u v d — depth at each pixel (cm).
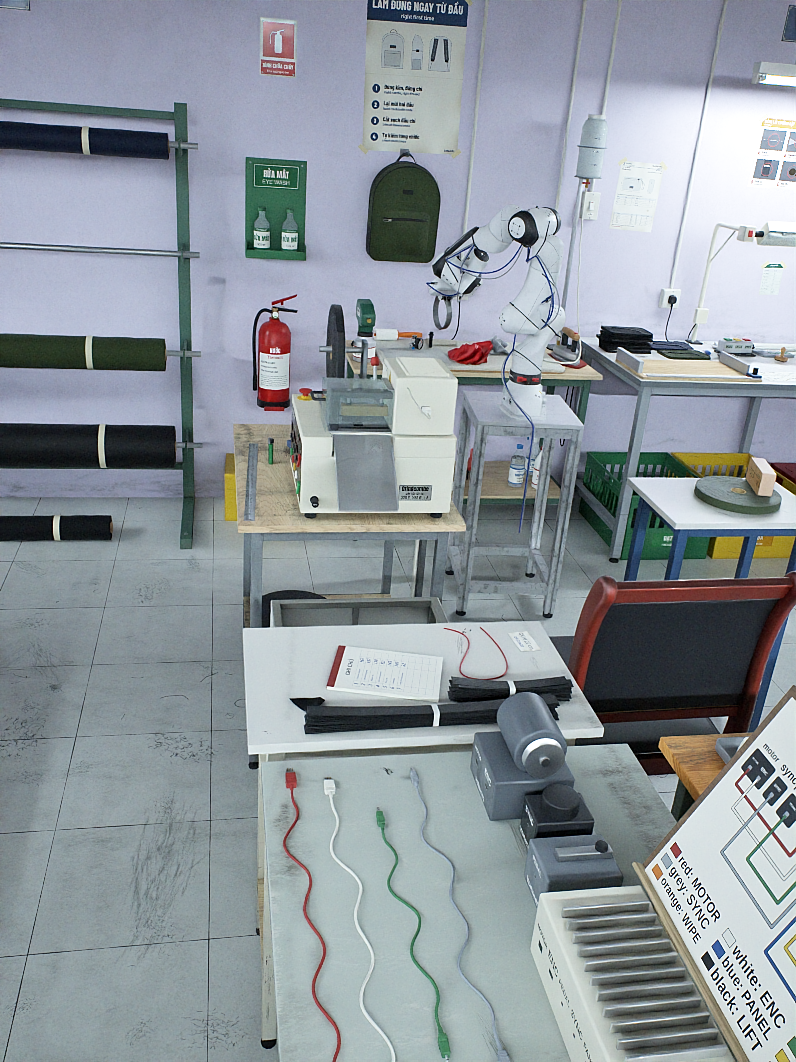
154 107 384.5
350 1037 110.6
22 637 331.9
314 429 241.3
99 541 405.9
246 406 443.0
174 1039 195.9
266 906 179.2
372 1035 111.1
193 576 382.8
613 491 433.7
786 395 403.2
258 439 300.6
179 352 397.1
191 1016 201.0
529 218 319.0
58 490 444.4
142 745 282.3
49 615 346.9
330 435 237.9
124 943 216.8
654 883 120.8
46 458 398.1
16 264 400.2
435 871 135.6
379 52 390.2
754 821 111.7
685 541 269.2
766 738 115.6
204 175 398.3
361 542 424.1
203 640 338.7
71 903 226.3
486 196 421.8
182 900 229.5
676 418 484.4
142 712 297.1
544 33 398.0
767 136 432.1
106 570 382.1
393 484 236.2
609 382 469.6
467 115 406.3
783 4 409.6
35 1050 191.6
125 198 396.8
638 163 427.2
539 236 322.6
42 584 367.7
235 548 409.2
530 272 329.7
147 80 380.1
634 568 300.1
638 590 193.1
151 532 417.8
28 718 290.3
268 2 376.0
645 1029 102.9
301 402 262.0
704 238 447.2
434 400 238.5
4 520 394.8
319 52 386.5
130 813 255.6
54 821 250.8
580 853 129.5
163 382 431.6
